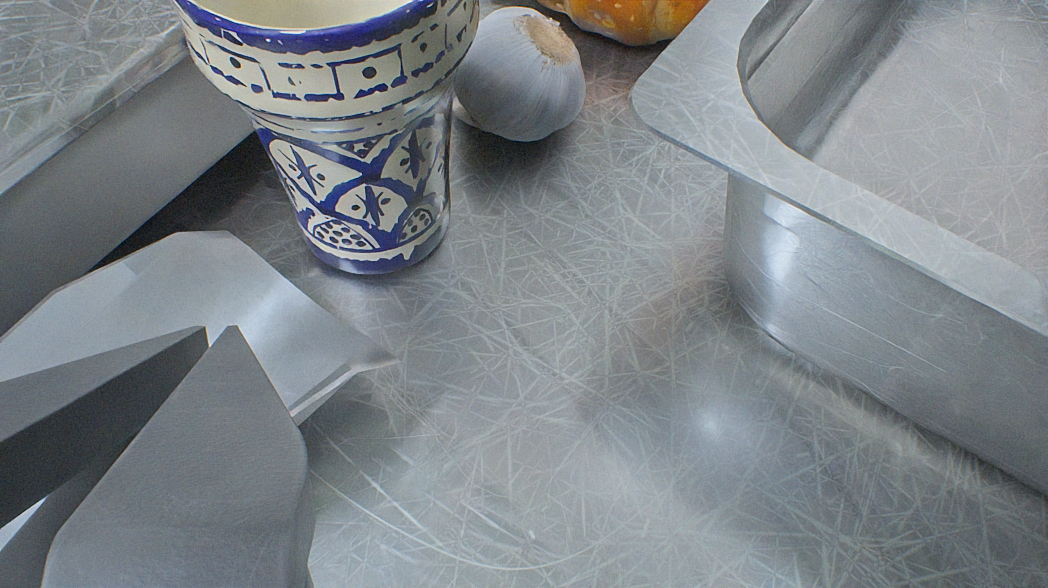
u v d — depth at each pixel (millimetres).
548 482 270
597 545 260
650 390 287
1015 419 240
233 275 279
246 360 123
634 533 262
